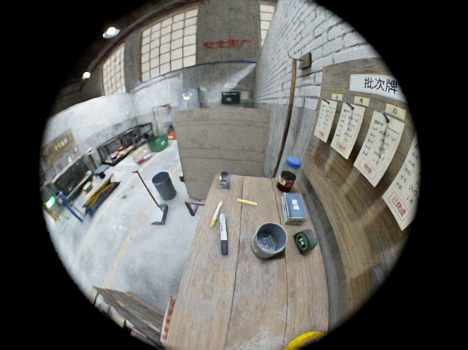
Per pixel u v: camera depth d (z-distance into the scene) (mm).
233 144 1008
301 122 449
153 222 1036
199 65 2140
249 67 2182
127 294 264
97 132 1721
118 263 526
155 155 2567
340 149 181
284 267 201
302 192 434
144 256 718
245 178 512
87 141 1399
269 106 1086
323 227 251
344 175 189
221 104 2998
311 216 334
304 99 388
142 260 674
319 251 212
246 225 321
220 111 877
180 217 1195
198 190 1333
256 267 212
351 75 89
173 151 2714
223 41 1677
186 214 1239
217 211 352
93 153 1708
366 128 104
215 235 293
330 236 206
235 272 204
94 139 1660
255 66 2137
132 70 2000
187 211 1276
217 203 394
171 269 685
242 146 1007
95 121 1524
